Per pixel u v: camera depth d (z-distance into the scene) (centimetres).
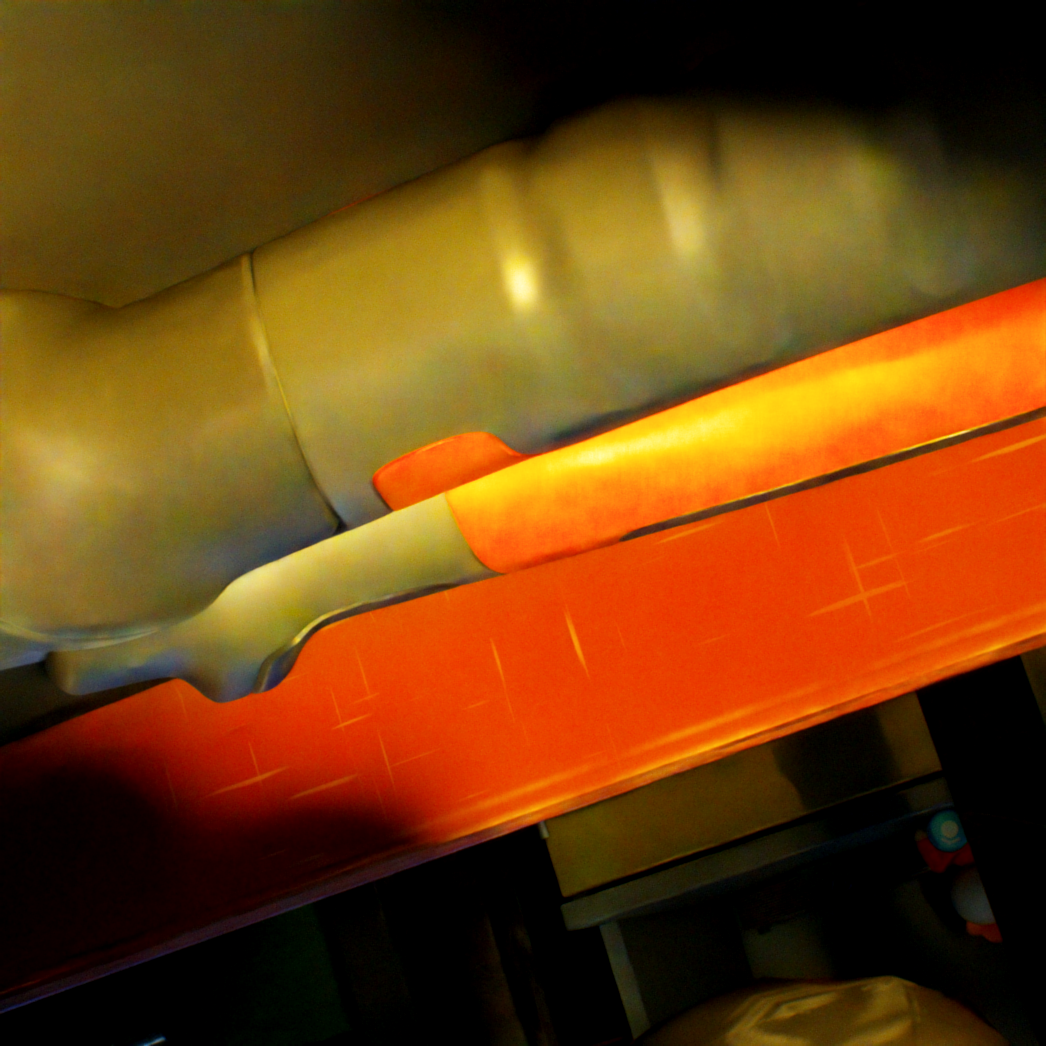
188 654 19.9
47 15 14.2
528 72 17.0
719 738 31.0
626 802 195.2
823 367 19.8
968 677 108.3
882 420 19.8
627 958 200.3
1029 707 108.8
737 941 226.3
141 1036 178.1
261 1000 180.0
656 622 31.4
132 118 15.8
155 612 17.4
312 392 16.2
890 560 30.5
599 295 15.5
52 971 33.9
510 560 20.0
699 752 31.1
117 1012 183.8
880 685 30.4
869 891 218.3
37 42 14.5
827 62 15.2
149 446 16.6
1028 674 185.6
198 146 16.6
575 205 15.5
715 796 192.8
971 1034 12.3
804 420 19.8
